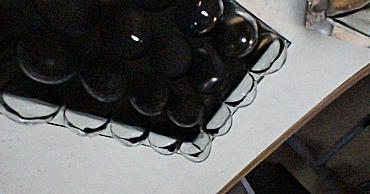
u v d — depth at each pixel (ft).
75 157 1.157
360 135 6.520
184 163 1.417
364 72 1.384
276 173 5.802
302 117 1.477
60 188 1.245
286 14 1.034
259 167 5.599
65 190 1.263
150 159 1.314
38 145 1.062
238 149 1.485
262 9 0.989
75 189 1.280
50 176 1.181
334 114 5.721
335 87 1.394
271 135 1.494
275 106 1.350
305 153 4.977
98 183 1.304
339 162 7.101
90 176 1.257
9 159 1.064
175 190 1.545
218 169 1.548
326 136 6.172
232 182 1.682
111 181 1.325
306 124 5.664
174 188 1.530
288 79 1.257
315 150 6.422
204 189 1.633
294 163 6.525
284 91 1.300
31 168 1.122
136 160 1.287
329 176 4.522
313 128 5.830
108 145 1.171
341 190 4.329
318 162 4.584
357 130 4.205
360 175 7.836
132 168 1.314
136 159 1.283
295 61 1.199
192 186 1.574
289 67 1.211
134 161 1.287
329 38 1.175
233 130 1.370
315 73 1.286
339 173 7.483
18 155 1.064
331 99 1.448
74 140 1.098
